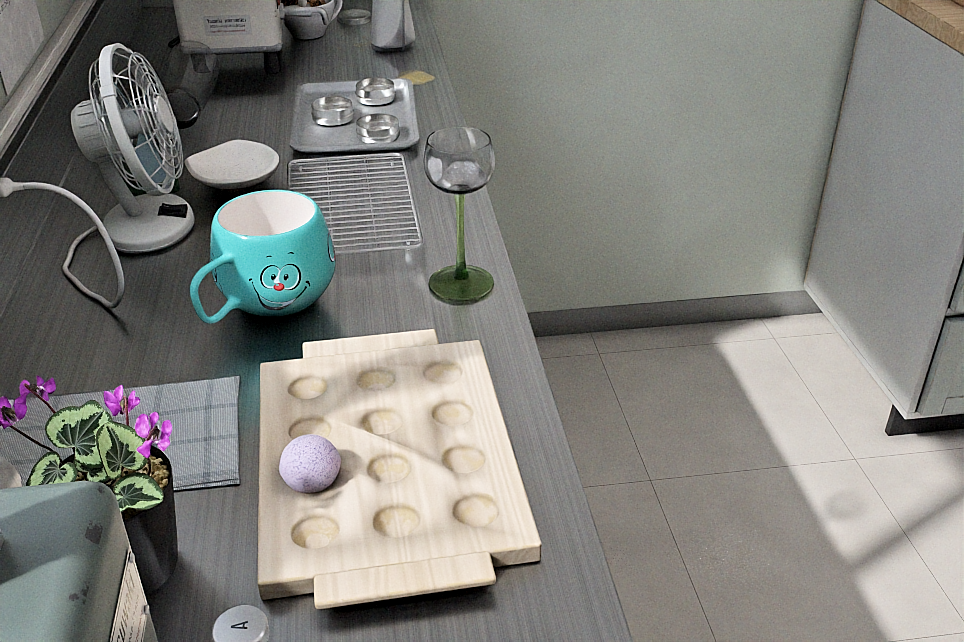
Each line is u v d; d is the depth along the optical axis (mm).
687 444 2149
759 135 2257
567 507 799
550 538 771
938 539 1921
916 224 1975
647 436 2171
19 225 1111
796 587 1823
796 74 2186
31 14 1275
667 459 2109
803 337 2482
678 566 1864
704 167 2283
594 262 2385
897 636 1733
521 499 778
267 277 959
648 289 2453
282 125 1436
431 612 712
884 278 2113
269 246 947
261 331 1004
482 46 2046
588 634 696
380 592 702
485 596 724
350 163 1331
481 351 942
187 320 1020
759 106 2216
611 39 2079
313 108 1422
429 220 1198
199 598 723
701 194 2322
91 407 680
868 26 2095
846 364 2388
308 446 776
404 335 964
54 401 908
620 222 2333
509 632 698
